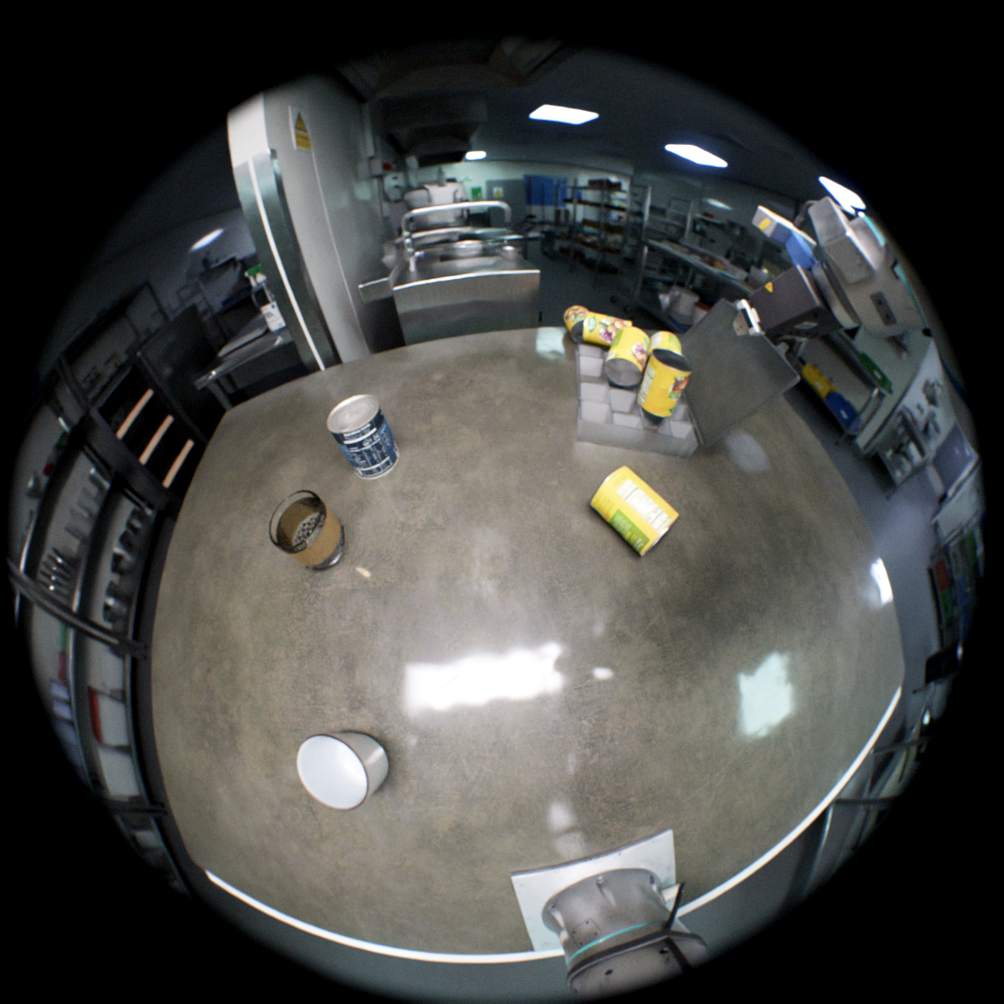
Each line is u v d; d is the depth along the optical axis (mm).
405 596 379
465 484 465
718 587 358
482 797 249
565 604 366
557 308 2549
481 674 327
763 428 530
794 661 279
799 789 156
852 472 1437
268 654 334
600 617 354
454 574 392
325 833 202
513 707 306
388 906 138
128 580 999
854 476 1413
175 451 1294
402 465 491
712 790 213
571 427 520
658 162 1829
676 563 382
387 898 148
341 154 416
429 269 750
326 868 165
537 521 427
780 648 296
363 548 417
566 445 498
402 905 143
